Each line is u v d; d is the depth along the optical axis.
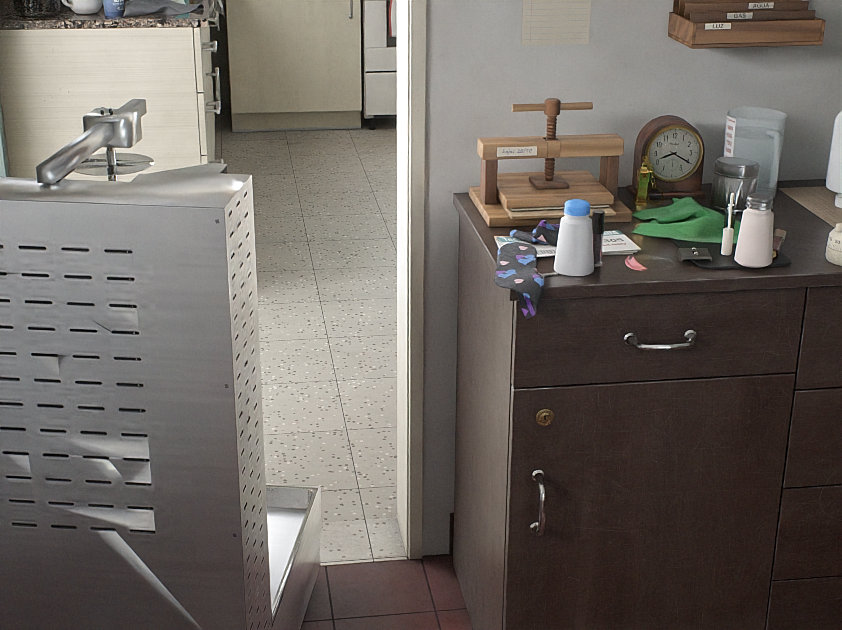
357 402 3.395
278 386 3.485
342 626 2.479
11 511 1.935
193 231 1.737
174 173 1.871
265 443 3.177
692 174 2.338
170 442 1.863
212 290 1.767
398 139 2.499
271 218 4.875
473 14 2.307
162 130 3.826
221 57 6.512
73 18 3.701
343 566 2.672
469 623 2.490
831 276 1.990
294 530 2.495
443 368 2.557
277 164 5.592
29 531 1.945
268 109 6.047
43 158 3.806
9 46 3.676
